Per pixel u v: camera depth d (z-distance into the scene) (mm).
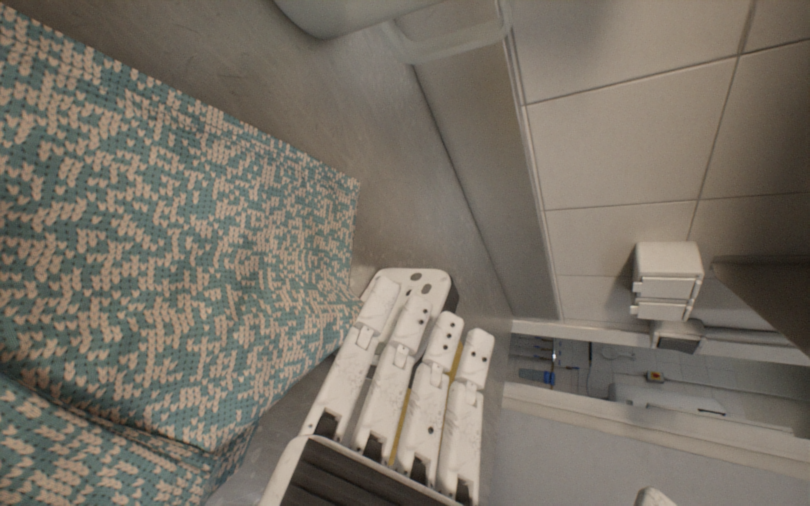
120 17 136
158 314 137
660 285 463
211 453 152
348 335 151
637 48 301
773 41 269
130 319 129
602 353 3286
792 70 280
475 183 467
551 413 1525
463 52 330
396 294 169
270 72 199
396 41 329
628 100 338
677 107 329
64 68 120
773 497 1070
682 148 360
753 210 393
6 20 108
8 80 108
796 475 1114
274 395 180
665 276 452
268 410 194
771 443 1177
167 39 151
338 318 215
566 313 718
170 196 149
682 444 1277
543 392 1586
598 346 3341
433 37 328
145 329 131
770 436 1188
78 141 123
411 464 123
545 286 622
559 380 3298
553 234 531
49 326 110
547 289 628
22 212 110
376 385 140
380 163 300
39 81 114
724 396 2711
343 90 257
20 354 103
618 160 394
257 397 171
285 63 209
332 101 246
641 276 467
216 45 171
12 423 97
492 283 614
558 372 3347
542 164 431
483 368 166
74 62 122
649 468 1234
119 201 133
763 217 396
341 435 119
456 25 313
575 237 521
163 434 138
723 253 457
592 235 507
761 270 443
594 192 442
